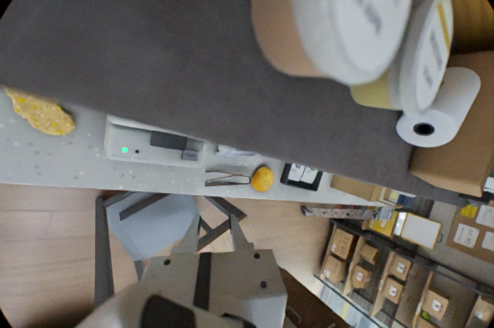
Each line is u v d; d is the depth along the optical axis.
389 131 0.216
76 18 0.055
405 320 2.475
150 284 0.159
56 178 0.321
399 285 2.309
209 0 0.075
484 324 1.977
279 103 0.108
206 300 0.139
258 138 0.105
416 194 0.366
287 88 0.110
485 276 2.055
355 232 2.652
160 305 0.098
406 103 0.122
